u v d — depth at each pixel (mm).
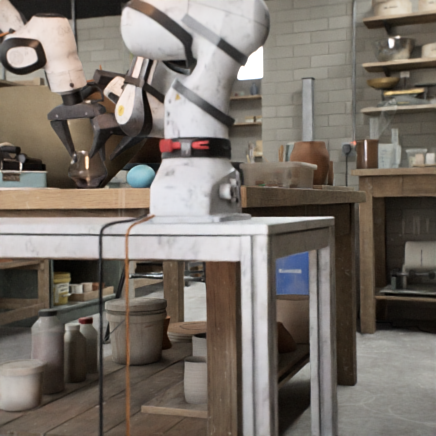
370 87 4713
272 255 1087
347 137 4769
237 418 1645
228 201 1270
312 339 1404
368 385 3028
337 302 3024
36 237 1217
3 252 1242
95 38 5353
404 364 3406
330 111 4801
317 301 1399
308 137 4747
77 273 5390
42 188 1918
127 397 1112
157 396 2039
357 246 4767
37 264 4356
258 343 1073
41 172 1958
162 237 1130
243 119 8244
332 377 1399
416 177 4053
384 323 4502
